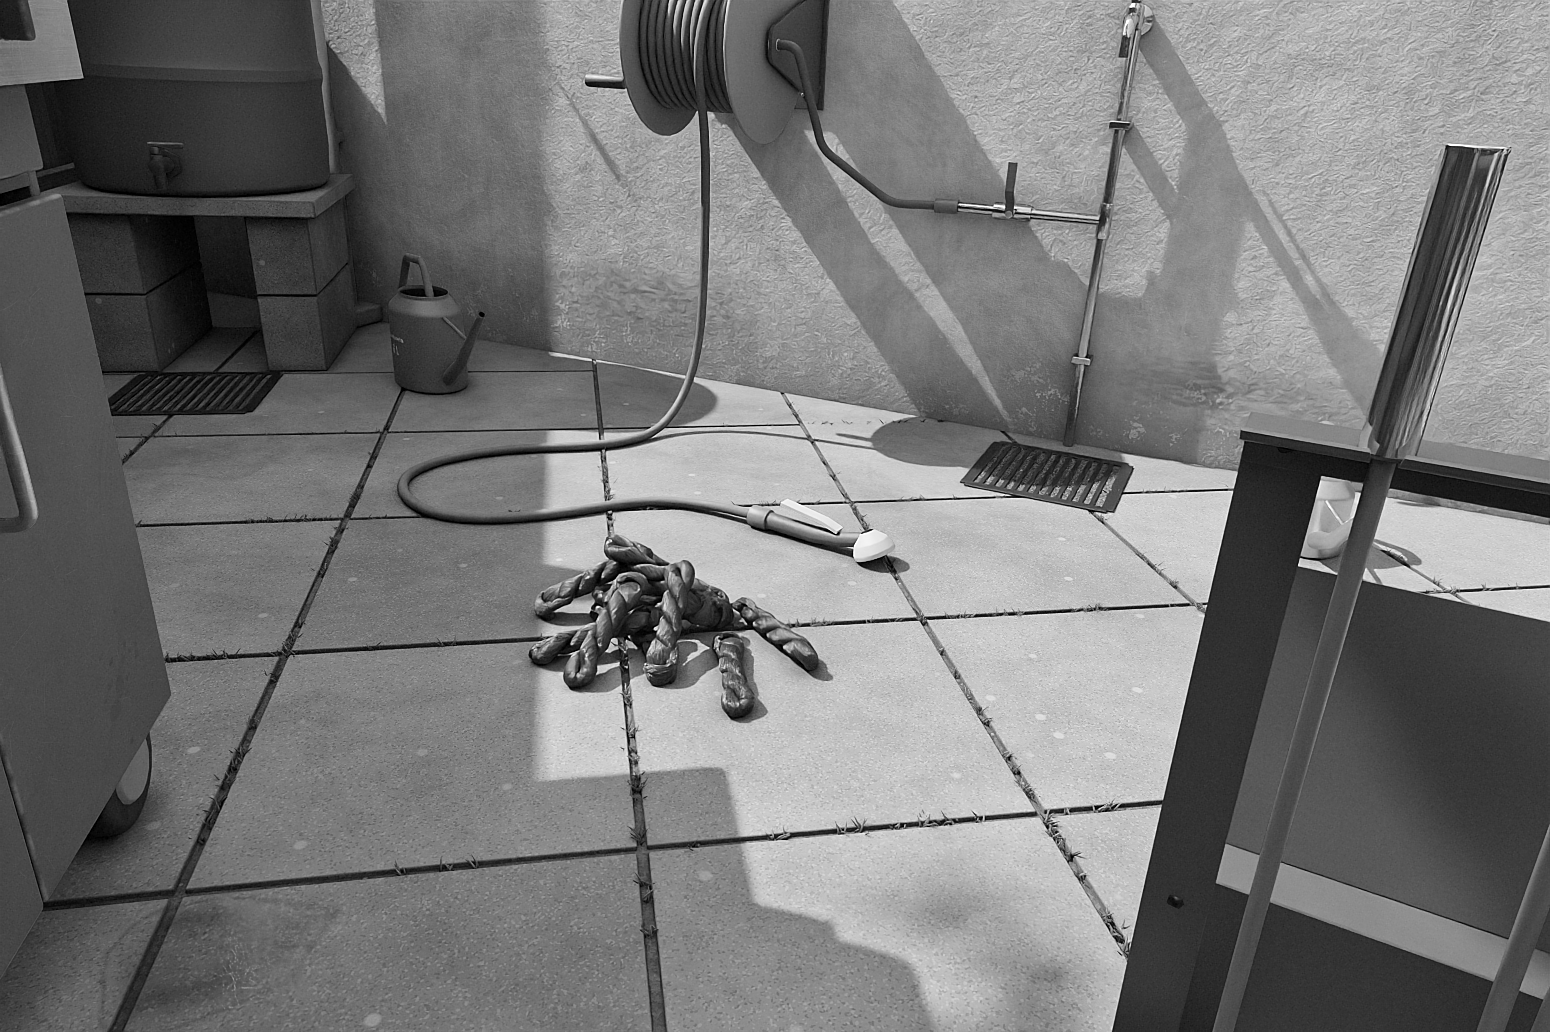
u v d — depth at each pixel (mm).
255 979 989
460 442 2287
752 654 1542
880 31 2313
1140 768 1332
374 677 1450
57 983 980
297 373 2696
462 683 1445
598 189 2737
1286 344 2193
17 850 869
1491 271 2008
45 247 949
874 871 1146
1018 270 2365
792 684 1474
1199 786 580
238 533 1839
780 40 2170
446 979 996
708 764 1304
